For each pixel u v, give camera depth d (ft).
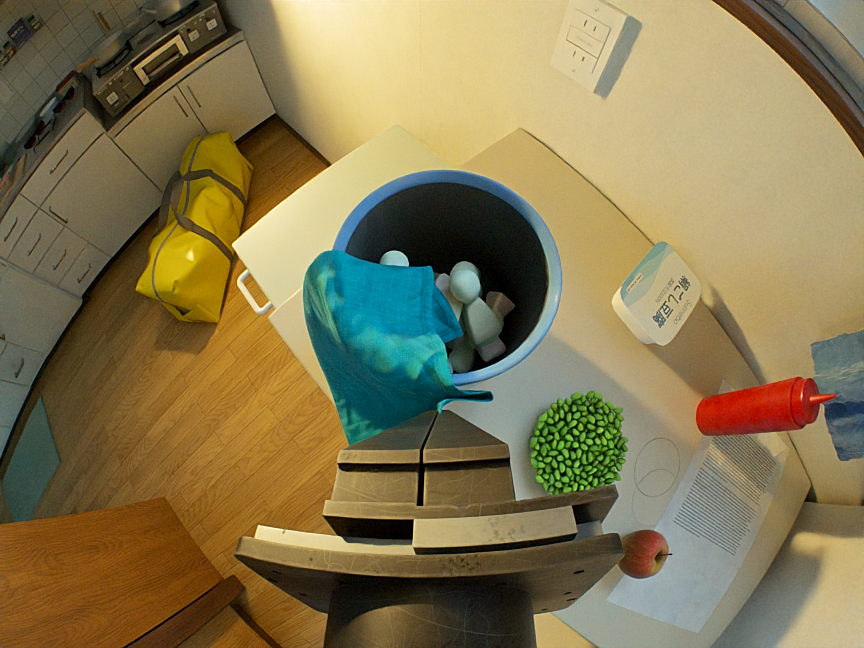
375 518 0.259
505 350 1.013
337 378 1.049
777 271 0.887
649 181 1.203
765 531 1.009
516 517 0.249
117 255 4.319
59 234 2.859
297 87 3.361
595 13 0.785
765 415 0.783
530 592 0.251
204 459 3.637
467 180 0.834
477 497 0.281
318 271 0.747
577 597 0.288
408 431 0.424
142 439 3.629
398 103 2.227
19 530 0.981
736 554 0.990
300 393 3.924
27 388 3.280
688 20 0.573
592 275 1.337
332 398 1.189
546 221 1.396
